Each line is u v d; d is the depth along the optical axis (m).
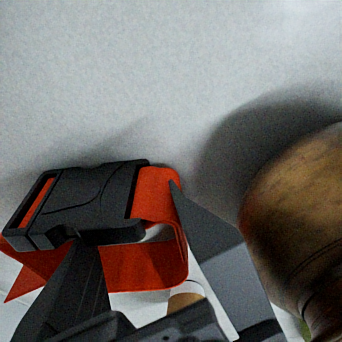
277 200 0.122
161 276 0.216
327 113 0.160
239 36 0.133
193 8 0.125
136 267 0.226
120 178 0.169
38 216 0.150
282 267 0.124
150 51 0.138
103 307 0.144
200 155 0.182
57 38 0.134
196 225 0.109
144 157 0.183
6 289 0.316
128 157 0.183
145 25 0.130
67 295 0.121
